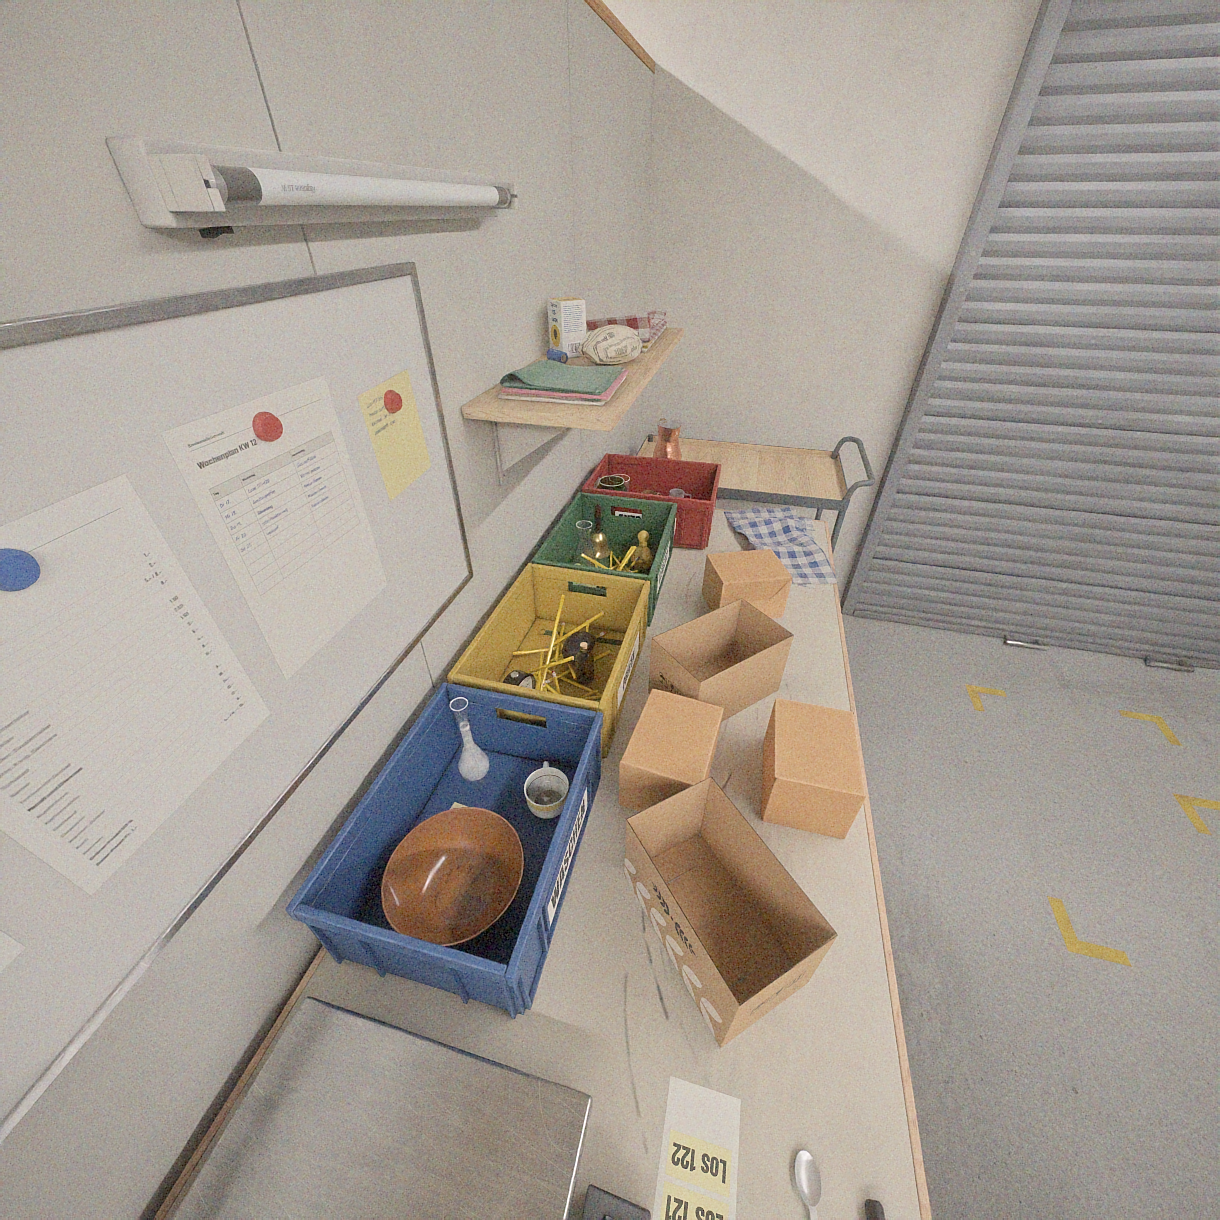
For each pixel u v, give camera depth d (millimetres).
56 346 377
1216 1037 1380
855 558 2685
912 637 2663
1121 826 1851
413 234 747
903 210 1877
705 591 1417
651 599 1273
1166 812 1894
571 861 844
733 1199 567
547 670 1181
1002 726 2207
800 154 1858
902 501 2408
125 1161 538
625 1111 623
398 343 734
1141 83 1561
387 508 766
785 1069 653
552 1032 682
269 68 508
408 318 746
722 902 807
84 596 417
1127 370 1948
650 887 736
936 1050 1358
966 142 1740
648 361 1205
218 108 469
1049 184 1732
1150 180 1672
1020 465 2209
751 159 1899
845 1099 631
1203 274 1755
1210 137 1587
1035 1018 1412
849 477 2467
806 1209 562
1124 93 1584
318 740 701
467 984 667
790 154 1865
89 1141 499
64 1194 485
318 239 593
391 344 720
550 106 1101
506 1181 537
